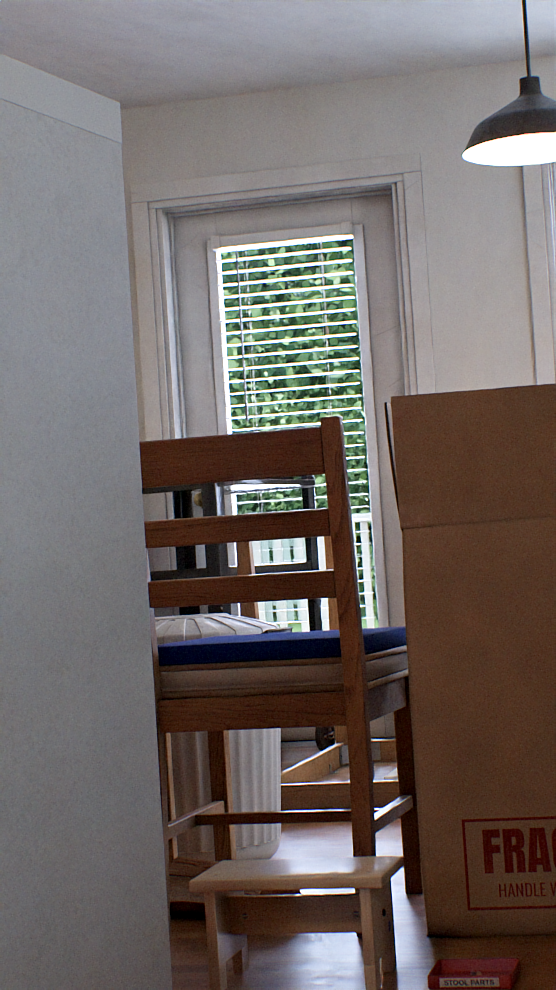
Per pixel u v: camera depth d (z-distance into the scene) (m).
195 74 6.801
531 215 6.849
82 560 2.488
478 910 3.295
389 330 7.098
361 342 7.113
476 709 3.305
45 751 2.369
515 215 6.881
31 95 2.453
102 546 2.539
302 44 6.499
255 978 3.072
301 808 4.981
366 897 2.926
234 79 6.904
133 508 2.626
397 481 3.337
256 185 7.092
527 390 3.290
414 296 6.943
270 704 3.439
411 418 3.329
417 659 3.327
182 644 3.584
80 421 2.510
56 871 2.372
